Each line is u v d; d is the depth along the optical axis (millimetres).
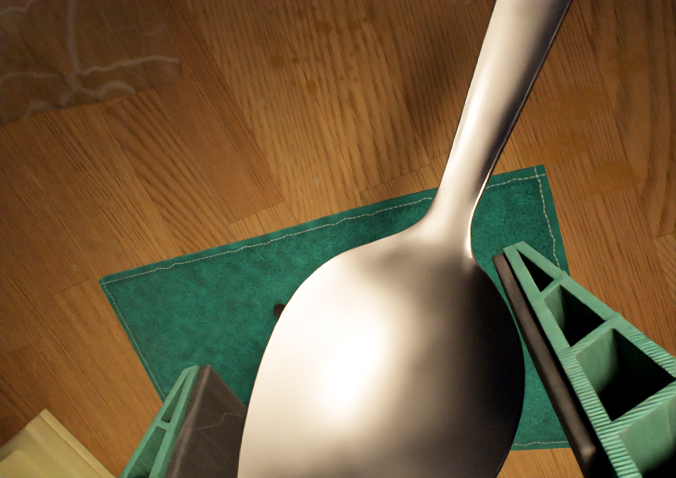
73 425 445
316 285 90
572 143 248
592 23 227
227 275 331
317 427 84
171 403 79
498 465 73
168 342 369
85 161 332
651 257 258
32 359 425
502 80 89
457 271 86
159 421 76
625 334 51
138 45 290
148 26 280
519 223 265
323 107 275
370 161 279
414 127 266
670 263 257
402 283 89
